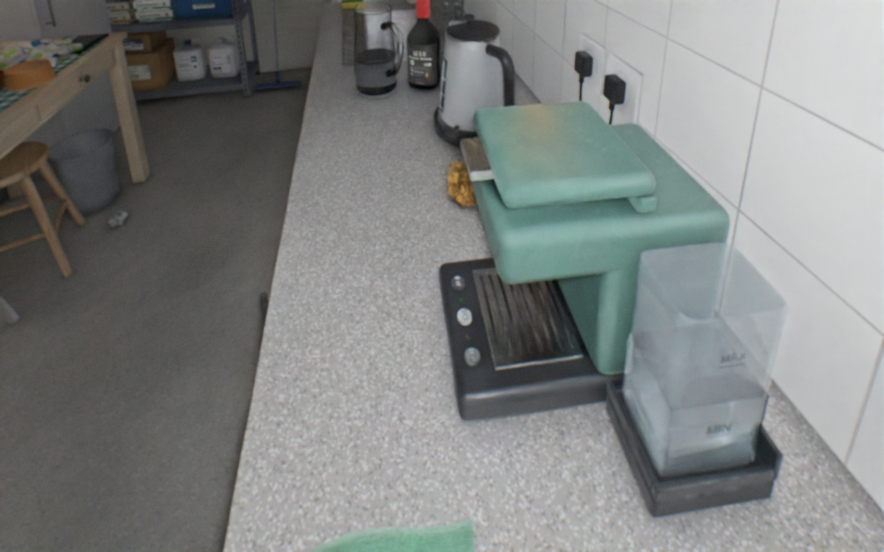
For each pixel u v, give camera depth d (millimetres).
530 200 399
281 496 408
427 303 587
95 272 1765
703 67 560
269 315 576
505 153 446
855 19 386
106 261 1815
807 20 427
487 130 488
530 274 408
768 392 478
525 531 383
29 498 1125
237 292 1664
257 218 2020
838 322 416
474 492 408
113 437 1243
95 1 2626
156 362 1432
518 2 1186
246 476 423
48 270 1780
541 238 402
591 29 823
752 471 383
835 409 424
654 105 659
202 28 3347
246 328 1531
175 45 3342
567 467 423
